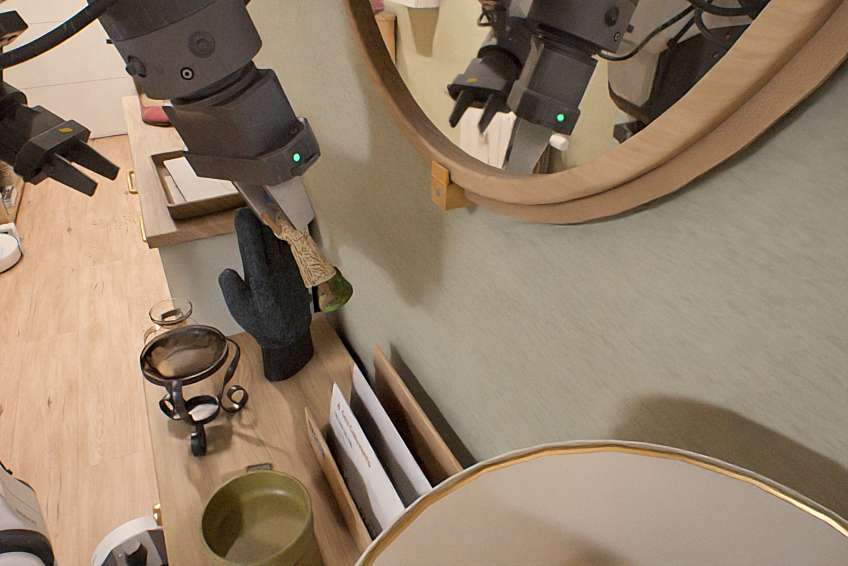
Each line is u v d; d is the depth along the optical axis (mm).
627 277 323
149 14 324
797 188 223
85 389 1942
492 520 239
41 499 1566
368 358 861
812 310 229
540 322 416
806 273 228
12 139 654
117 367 2042
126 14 324
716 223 261
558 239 373
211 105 377
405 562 218
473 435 575
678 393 309
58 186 3404
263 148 395
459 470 553
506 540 261
